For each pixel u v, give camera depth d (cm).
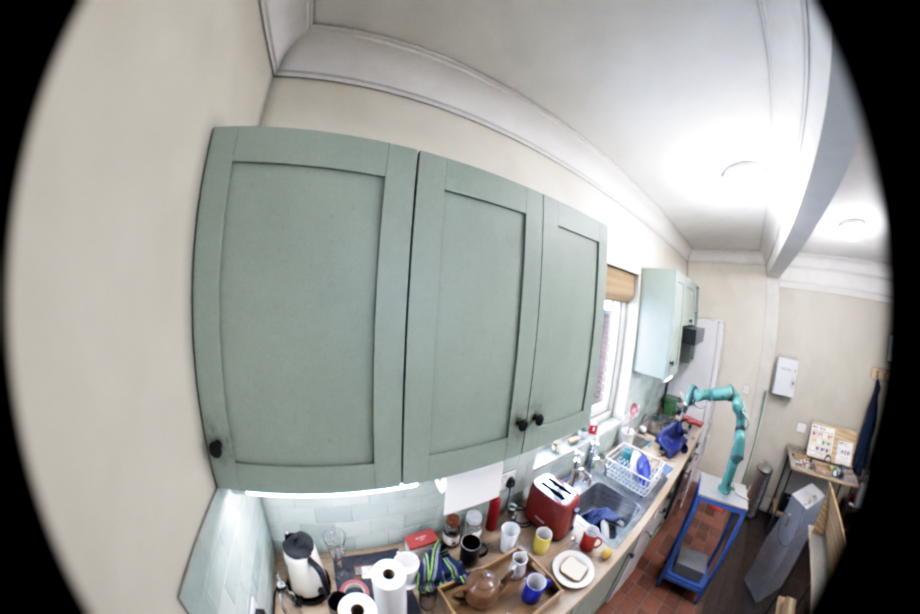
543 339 75.7
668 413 203.5
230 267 40.2
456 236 61.7
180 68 17.3
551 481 114.3
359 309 53.0
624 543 81.7
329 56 66.4
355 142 49.0
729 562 72.9
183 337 32.5
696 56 37.6
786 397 96.8
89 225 7.3
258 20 36.6
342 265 50.8
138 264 18.3
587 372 89.7
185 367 32.7
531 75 79.2
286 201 44.6
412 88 82.4
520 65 75.4
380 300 54.1
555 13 50.0
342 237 50.4
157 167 19.5
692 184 109.2
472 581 66.8
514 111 98.6
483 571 70.1
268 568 55.5
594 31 51.1
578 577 70.1
